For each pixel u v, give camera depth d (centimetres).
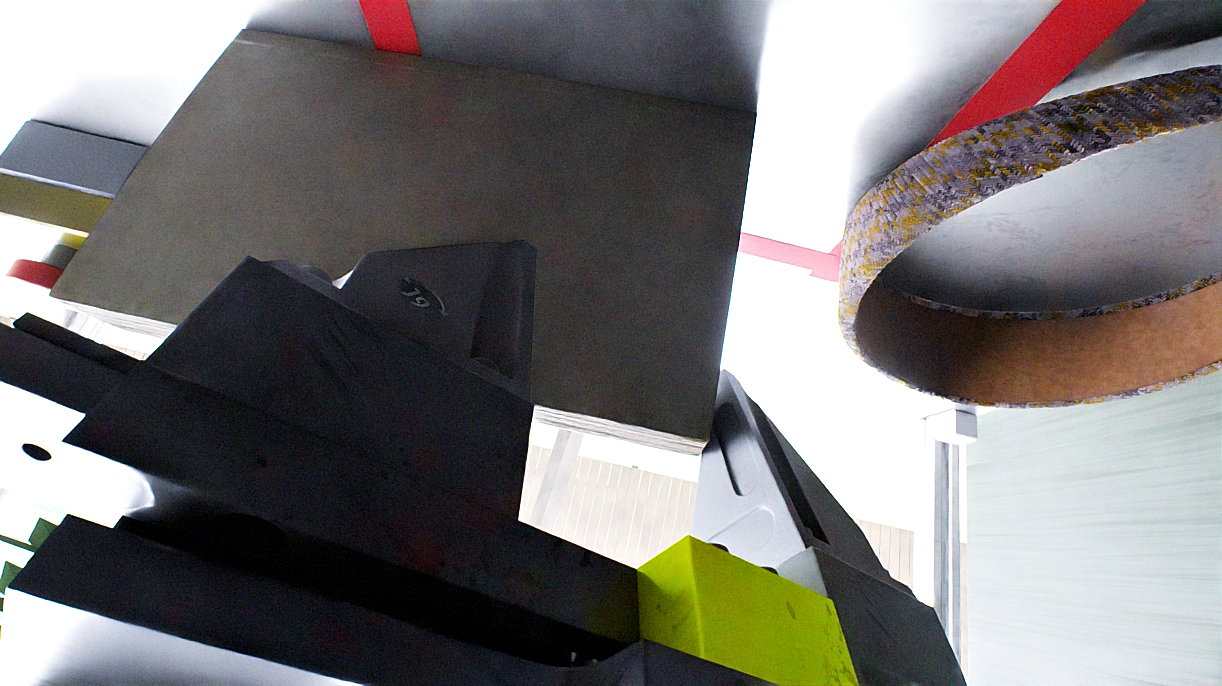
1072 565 39.6
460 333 8.8
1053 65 14.0
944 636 11.8
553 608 6.2
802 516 12.7
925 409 38.1
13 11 20.3
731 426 14.7
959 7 13.2
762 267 26.0
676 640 6.2
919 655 10.7
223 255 15.0
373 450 6.2
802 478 13.6
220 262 14.9
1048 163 13.9
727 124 17.2
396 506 5.8
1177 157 15.6
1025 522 44.7
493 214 15.6
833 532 12.3
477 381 8.0
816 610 7.6
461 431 7.2
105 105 25.0
